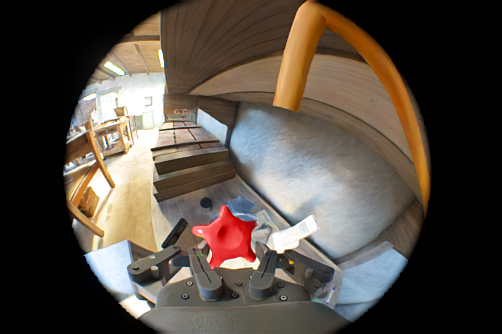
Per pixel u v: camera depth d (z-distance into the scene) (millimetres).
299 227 248
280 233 315
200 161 391
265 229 332
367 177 159
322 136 259
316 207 325
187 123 953
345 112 84
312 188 329
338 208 251
